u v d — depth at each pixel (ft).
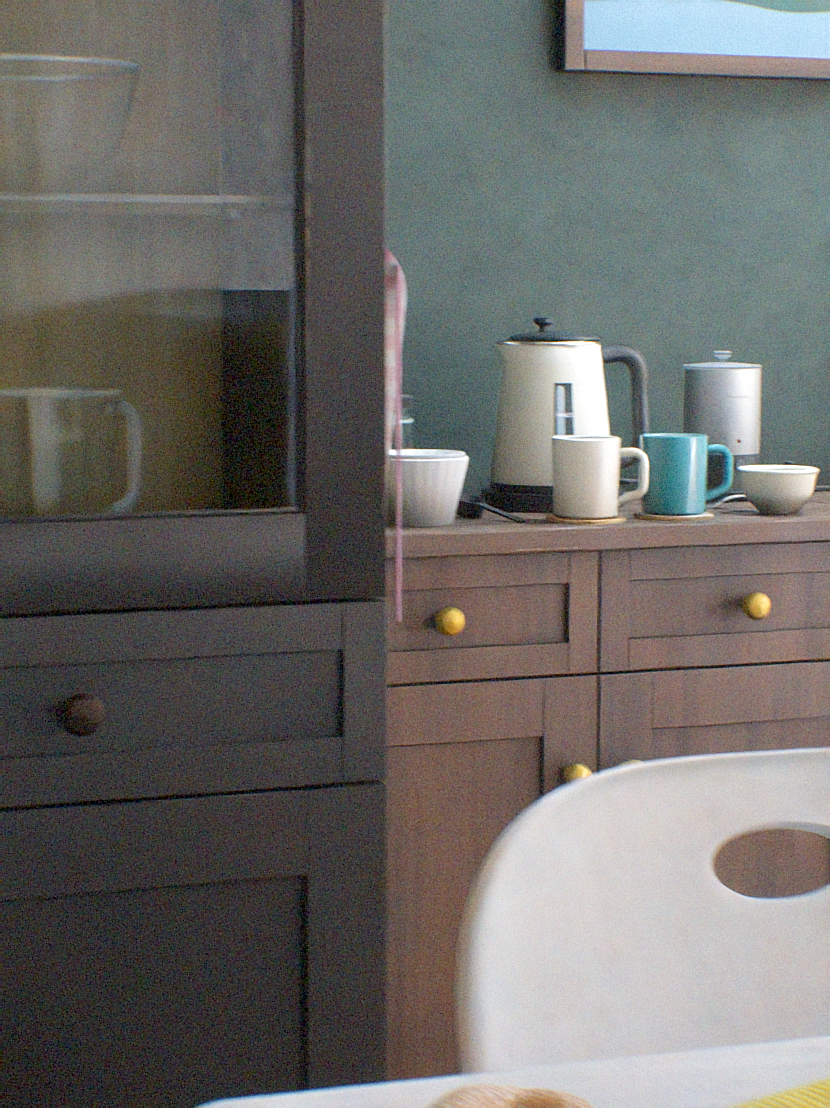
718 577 10.199
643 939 4.996
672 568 10.093
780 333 11.734
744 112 11.557
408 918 9.863
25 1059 6.557
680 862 5.071
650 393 11.527
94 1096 6.633
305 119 6.550
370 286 6.657
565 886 4.940
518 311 11.257
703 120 11.487
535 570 9.882
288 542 6.647
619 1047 4.900
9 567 6.390
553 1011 4.851
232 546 6.593
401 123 10.976
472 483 11.260
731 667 10.233
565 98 11.237
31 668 6.462
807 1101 3.895
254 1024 6.773
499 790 9.948
